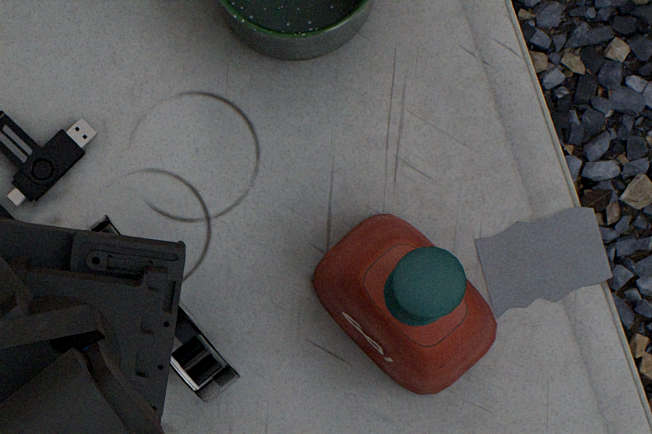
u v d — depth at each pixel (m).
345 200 1.007
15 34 1.030
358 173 1.007
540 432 0.994
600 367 0.991
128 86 1.022
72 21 1.026
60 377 0.677
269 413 1.012
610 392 0.990
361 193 1.006
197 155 1.017
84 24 1.025
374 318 0.916
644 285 1.704
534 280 0.994
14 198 1.023
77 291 0.835
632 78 1.713
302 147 1.010
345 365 1.007
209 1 1.017
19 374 0.721
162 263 0.846
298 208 1.011
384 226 0.938
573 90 1.726
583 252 0.991
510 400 0.996
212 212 1.016
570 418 0.992
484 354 0.993
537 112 0.997
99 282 0.833
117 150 1.023
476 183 0.999
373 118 1.006
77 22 1.026
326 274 0.971
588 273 0.990
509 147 0.998
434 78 1.002
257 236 1.013
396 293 0.799
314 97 1.010
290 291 1.011
